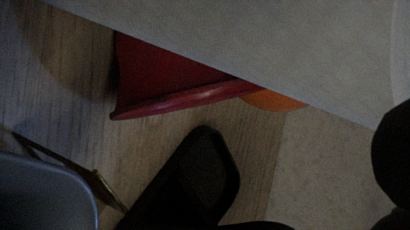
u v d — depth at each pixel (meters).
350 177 0.655
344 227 0.665
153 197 0.559
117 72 0.507
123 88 0.463
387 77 0.224
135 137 0.540
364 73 0.228
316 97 0.255
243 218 0.675
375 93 0.232
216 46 0.264
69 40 0.469
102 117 0.510
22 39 0.443
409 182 0.097
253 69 0.263
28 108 0.462
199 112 0.583
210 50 0.269
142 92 0.447
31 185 0.280
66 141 0.493
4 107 0.449
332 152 0.661
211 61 0.279
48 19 0.452
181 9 0.260
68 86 0.480
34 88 0.461
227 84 0.433
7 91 0.447
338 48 0.228
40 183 0.280
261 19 0.240
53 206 0.294
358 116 0.251
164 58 0.445
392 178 0.098
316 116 0.664
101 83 0.500
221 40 0.259
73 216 0.298
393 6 0.211
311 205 0.679
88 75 0.489
